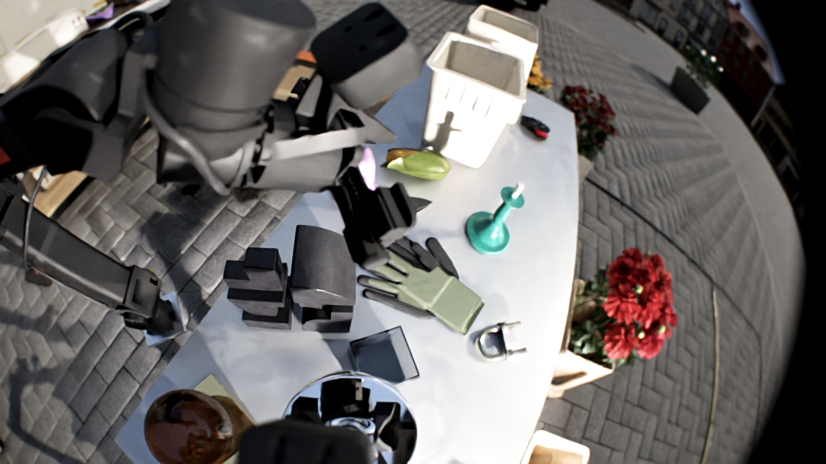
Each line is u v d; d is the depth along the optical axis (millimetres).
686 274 1002
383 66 126
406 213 178
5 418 661
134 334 966
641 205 1288
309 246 351
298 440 86
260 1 94
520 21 711
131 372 886
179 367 443
